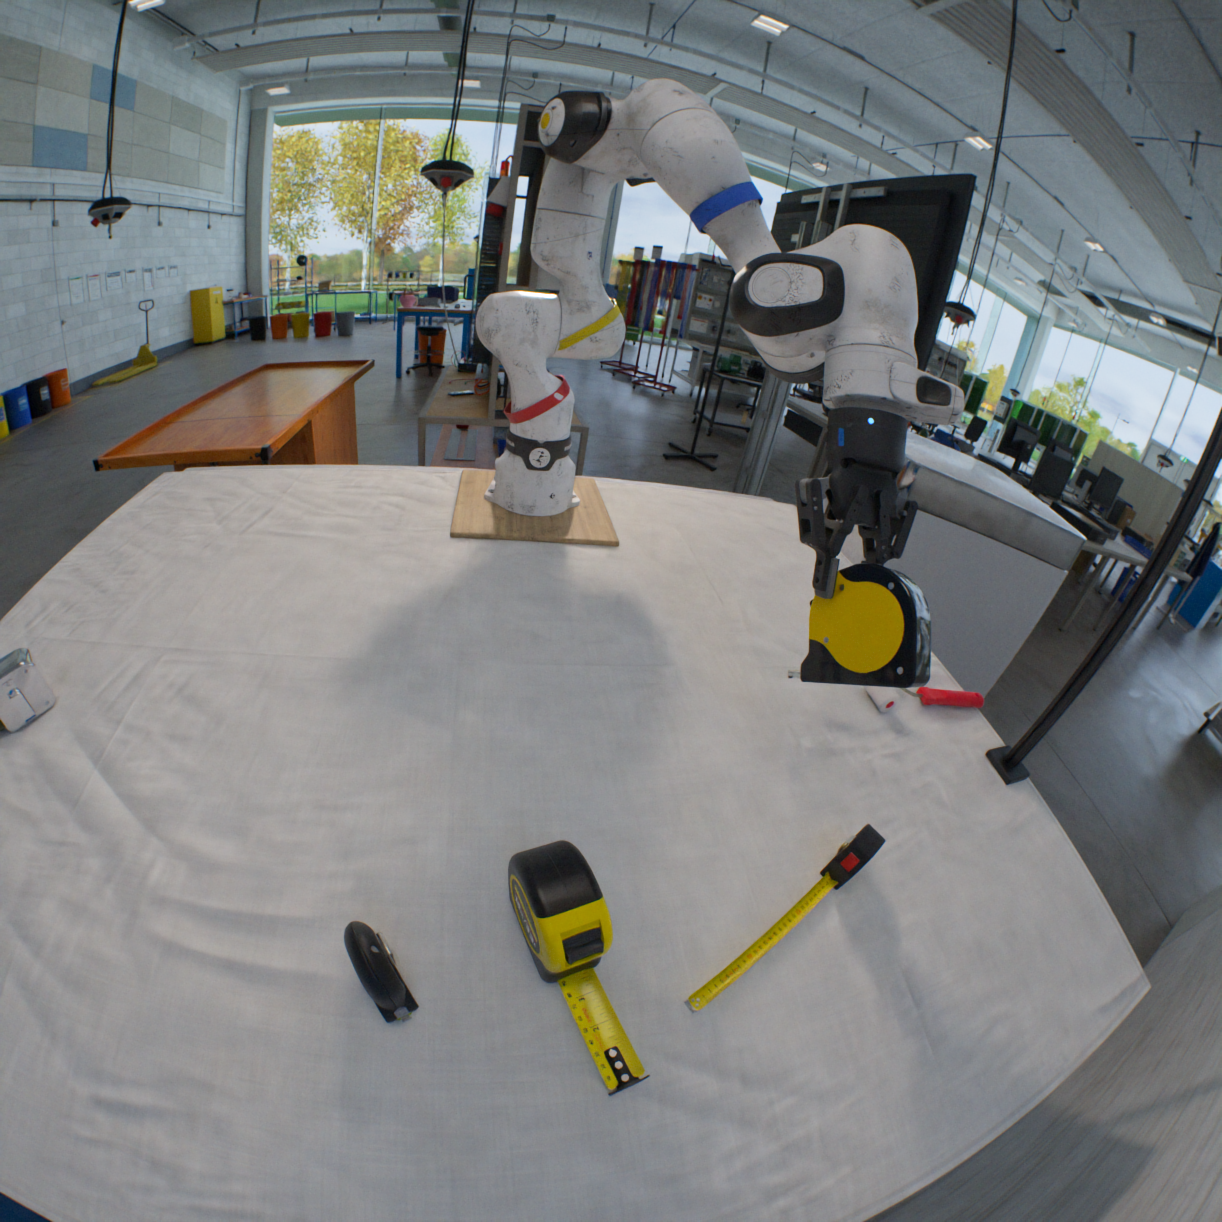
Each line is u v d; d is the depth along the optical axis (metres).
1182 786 1.461
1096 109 1.934
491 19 5.037
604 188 0.569
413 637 0.612
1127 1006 0.231
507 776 0.469
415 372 5.702
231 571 0.667
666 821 0.449
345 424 1.808
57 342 4.185
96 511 2.250
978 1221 0.237
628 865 0.407
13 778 0.317
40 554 1.832
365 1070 0.239
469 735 0.503
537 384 0.767
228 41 4.237
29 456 2.929
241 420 1.320
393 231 34.691
